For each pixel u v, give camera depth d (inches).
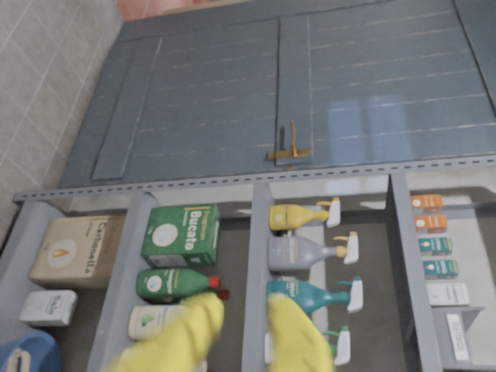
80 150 72.75
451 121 59.92
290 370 3.46
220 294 53.76
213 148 66.52
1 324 51.08
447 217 56.77
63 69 72.95
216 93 73.87
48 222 60.72
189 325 4.17
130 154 69.63
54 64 70.62
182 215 55.09
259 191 51.33
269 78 73.23
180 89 76.56
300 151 61.51
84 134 74.95
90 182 67.86
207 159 65.46
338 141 62.11
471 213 56.39
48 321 53.08
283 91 69.71
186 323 4.21
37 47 66.73
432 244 47.37
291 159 61.21
